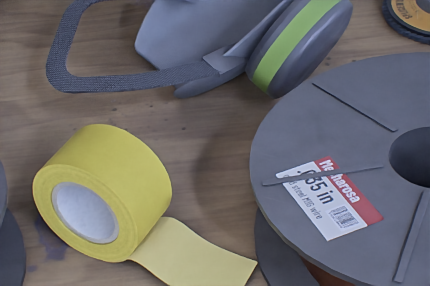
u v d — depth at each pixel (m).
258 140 0.537
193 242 0.547
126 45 0.726
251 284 0.528
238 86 0.673
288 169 0.516
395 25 0.712
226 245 0.553
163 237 0.544
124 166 0.518
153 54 0.691
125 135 0.531
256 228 0.556
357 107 0.551
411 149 0.542
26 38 0.745
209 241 0.557
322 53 0.635
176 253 0.540
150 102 0.667
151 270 0.529
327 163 0.517
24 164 0.625
